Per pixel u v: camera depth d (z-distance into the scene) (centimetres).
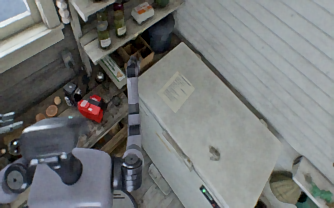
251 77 143.5
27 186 72.1
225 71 161.3
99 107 127.4
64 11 104.6
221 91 152.6
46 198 64.7
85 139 126.6
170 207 195.4
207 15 149.4
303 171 132.2
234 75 155.2
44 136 50.5
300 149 138.2
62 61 134.2
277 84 130.1
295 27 106.3
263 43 124.9
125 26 124.1
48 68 128.7
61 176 61.5
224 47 151.1
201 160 124.2
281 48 117.3
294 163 144.9
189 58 164.5
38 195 64.8
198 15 156.7
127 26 133.4
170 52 164.8
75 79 146.1
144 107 148.5
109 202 73.1
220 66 163.1
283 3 106.2
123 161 78.5
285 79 124.2
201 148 128.1
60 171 58.1
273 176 162.8
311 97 116.0
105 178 70.5
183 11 167.9
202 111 141.6
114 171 75.0
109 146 166.3
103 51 120.1
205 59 173.6
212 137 132.9
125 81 146.1
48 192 65.6
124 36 128.5
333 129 114.7
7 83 113.3
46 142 50.7
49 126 52.0
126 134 179.7
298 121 130.0
